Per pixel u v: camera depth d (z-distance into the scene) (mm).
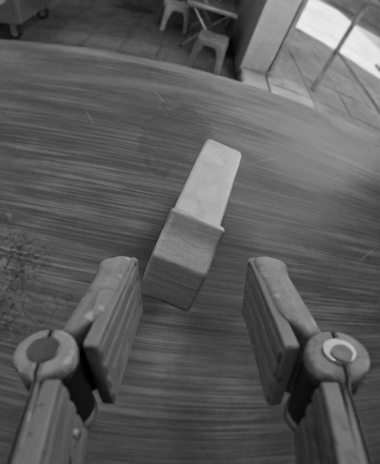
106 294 74
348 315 211
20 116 234
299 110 363
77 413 55
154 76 317
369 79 2877
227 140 282
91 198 208
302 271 221
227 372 167
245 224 231
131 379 152
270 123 322
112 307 70
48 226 187
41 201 195
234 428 149
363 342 201
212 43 1732
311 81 2163
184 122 280
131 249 195
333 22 4578
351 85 2475
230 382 164
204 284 195
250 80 1825
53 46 312
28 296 160
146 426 140
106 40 1890
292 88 1956
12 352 140
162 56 1914
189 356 167
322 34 3472
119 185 220
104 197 211
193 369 164
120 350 72
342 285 225
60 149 224
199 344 173
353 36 4374
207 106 307
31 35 1745
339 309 212
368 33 6137
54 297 164
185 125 278
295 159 297
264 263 89
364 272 239
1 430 117
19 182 198
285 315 65
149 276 117
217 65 1861
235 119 306
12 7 1400
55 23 1920
